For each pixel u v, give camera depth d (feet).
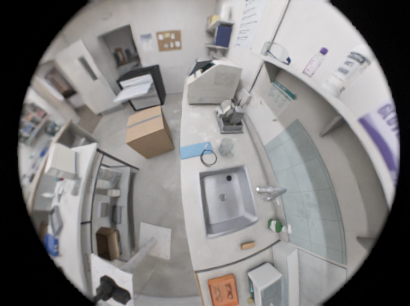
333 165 0.524
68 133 2.290
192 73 2.236
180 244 2.761
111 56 3.306
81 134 3.142
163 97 6.984
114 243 1.470
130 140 2.857
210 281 0.665
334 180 0.494
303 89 0.764
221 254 1.002
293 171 1.139
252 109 2.162
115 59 3.809
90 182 1.338
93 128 4.990
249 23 1.016
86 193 1.127
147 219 3.078
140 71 4.108
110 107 5.545
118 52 3.848
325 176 0.608
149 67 4.611
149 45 3.499
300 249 0.642
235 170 2.162
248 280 0.660
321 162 0.675
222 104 2.314
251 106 2.177
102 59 2.642
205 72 1.799
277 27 0.568
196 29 3.258
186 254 2.536
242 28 1.309
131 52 5.135
